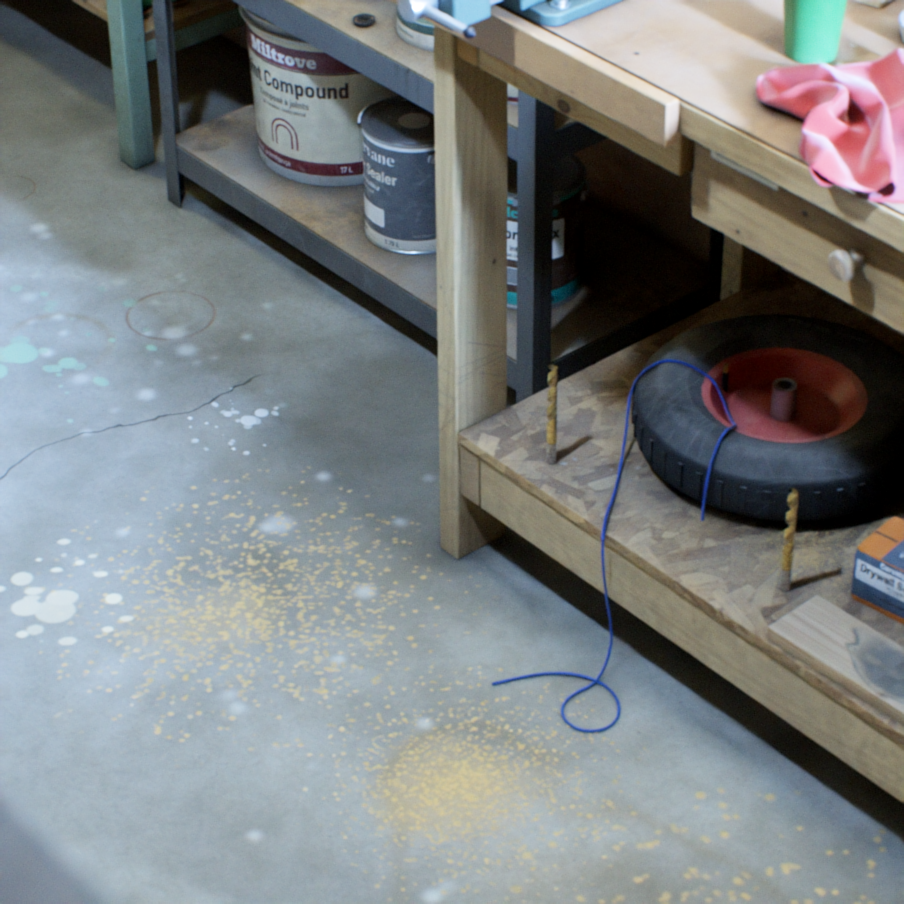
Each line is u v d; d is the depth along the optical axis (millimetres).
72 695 3358
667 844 3133
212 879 3091
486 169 3255
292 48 4012
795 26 2802
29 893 560
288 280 4156
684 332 3636
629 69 2819
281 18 3873
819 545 3248
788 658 3078
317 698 3351
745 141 2713
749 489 3234
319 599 3512
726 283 3744
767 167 2702
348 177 4146
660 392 3350
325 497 3695
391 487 3713
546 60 2888
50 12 4929
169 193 4346
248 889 3077
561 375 3778
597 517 3298
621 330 3823
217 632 3458
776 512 3245
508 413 3482
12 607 3502
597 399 3507
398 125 3929
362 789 3214
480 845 3134
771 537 3262
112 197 4370
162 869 3104
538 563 3571
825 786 3211
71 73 4728
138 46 4323
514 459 3399
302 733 3297
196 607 3500
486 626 3464
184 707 3338
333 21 3791
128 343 4014
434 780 3226
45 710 3335
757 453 3240
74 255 4222
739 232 2841
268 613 3489
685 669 3391
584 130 3565
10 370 3958
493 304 3382
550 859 3114
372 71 3743
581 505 3318
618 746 3274
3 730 3304
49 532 3634
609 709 3330
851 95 2689
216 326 4050
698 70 2816
